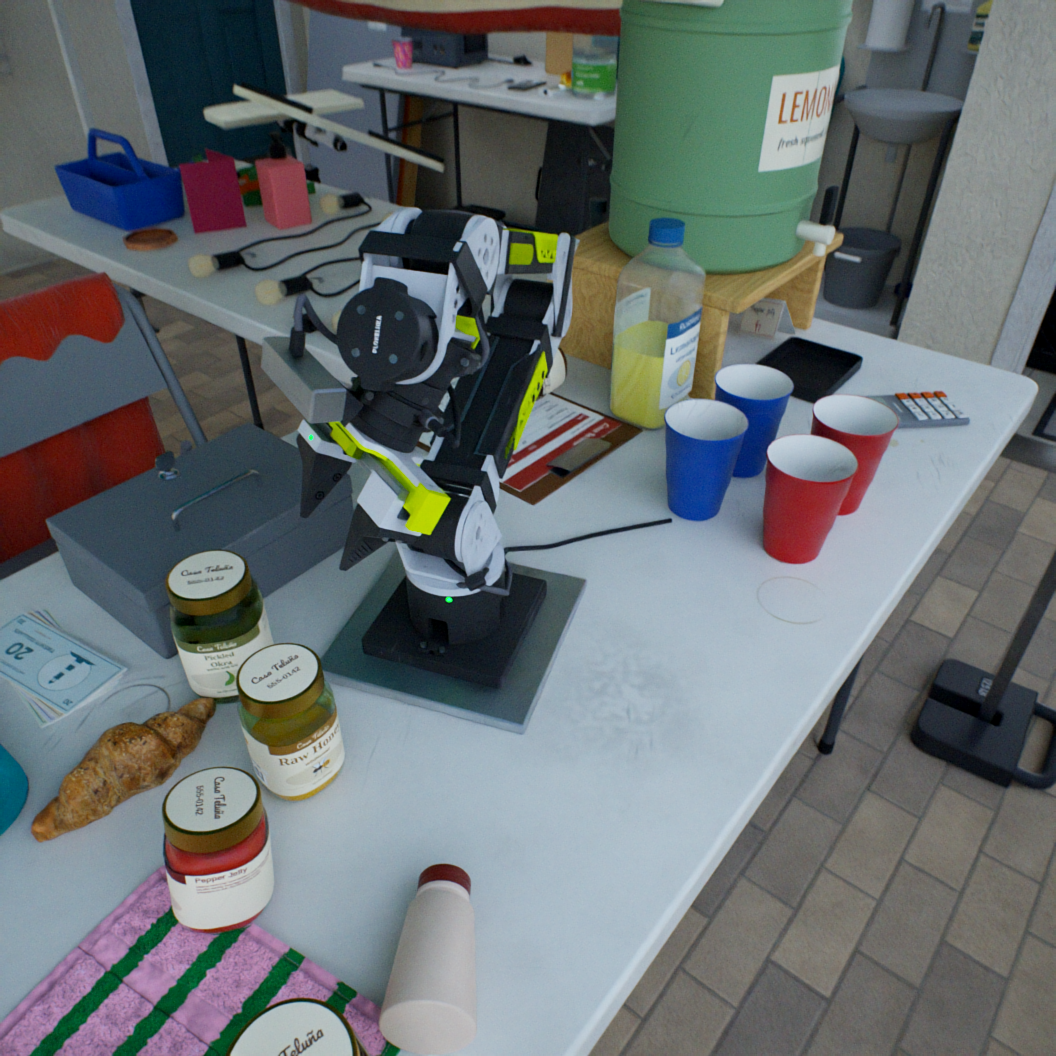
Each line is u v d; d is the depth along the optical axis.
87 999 0.580
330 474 0.718
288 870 0.659
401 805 0.705
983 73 2.099
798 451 0.945
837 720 1.593
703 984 1.312
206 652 0.739
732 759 0.741
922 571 2.083
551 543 0.979
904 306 2.832
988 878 1.449
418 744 0.754
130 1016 0.572
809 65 1.051
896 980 1.316
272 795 0.713
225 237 1.800
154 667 0.828
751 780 0.724
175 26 3.807
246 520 0.869
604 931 0.621
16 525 1.405
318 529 0.928
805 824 1.531
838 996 1.297
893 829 1.523
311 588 0.918
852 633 0.863
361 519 0.646
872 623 0.877
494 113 3.802
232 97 4.135
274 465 0.950
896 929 1.379
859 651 0.864
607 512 1.026
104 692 0.801
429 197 4.288
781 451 0.940
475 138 3.933
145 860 0.666
